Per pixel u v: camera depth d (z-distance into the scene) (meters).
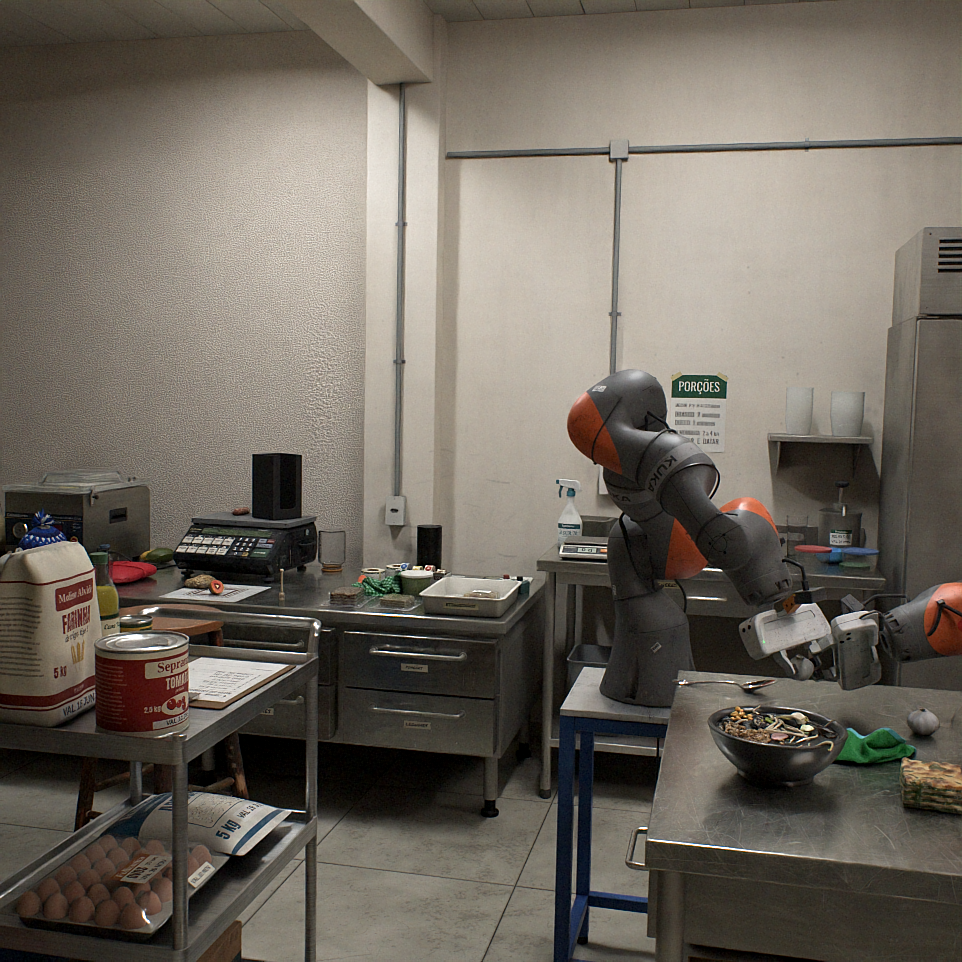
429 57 4.171
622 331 4.238
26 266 4.792
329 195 4.458
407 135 4.264
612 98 4.177
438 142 4.240
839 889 1.362
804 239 4.062
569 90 4.211
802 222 4.059
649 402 2.226
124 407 4.739
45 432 4.835
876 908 1.386
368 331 4.362
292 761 4.159
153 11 4.241
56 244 4.751
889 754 1.726
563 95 4.217
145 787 3.862
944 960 1.373
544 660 3.793
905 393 3.515
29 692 1.831
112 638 1.882
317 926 2.892
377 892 3.094
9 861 3.246
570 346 4.287
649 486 2.147
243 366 4.601
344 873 3.211
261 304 4.561
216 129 4.545
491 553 4.424
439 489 4.443
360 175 4.423
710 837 1.425
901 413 3.581
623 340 4.239
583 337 4.273
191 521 4.273
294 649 3.584
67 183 4.716
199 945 1.808
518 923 2.931
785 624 1.998
